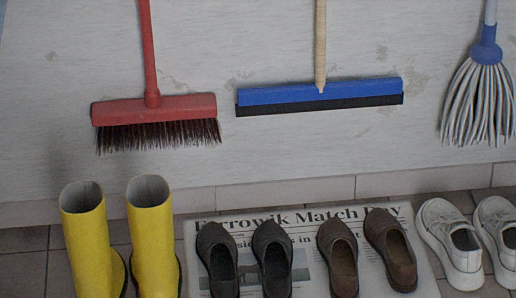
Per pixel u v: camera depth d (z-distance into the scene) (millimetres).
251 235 2521
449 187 2623
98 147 2392
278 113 2403
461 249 2414
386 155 2559
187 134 2421
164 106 2349
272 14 2299
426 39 2377
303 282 2397
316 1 2246
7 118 2385
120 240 2516
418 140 2542
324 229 2482
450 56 2410
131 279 2406
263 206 2597
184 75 2367
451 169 2590
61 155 2461
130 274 2404
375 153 2552
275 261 2430
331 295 2348
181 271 2408
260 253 2424
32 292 2387
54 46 2289
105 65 2331
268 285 2310
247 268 2435
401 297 2355
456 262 2349
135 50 2316
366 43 2367
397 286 2354
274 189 2569
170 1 2255
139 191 2153
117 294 2312
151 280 2147
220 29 2308
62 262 2461
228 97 2414
